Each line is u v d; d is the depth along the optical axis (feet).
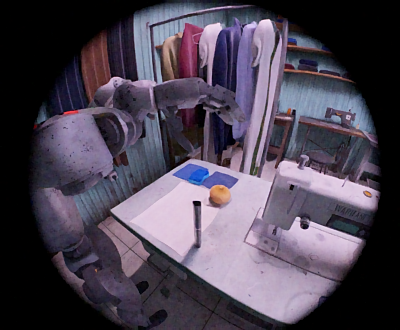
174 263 1.440
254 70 2.761
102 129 0.570
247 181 2.487
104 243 1.933
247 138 2.590
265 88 2.452
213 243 1.554
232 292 1.161
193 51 2.776
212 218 1.832
